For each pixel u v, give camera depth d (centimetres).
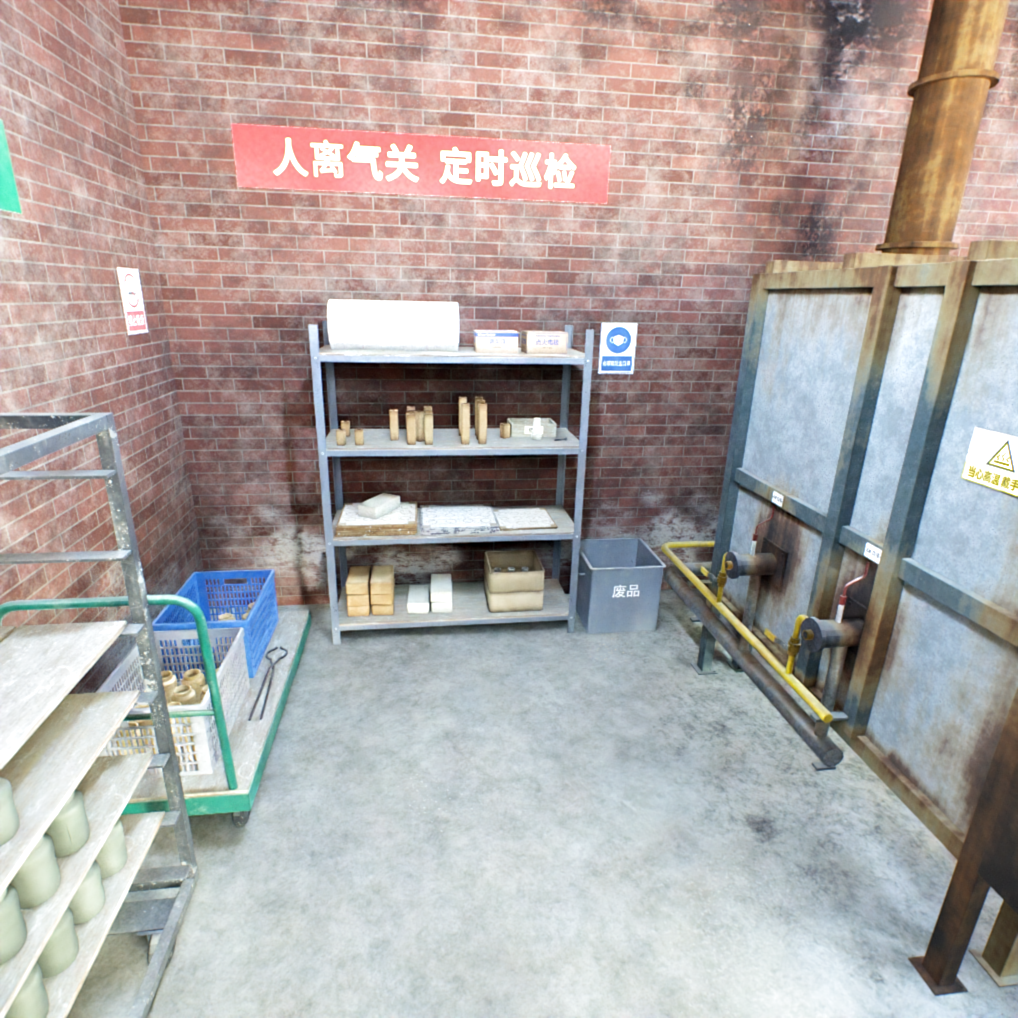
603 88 296.6
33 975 112.3
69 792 120.0
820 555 212.6
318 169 291.6
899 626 184.4
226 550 346.3
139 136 278.2
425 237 307.5
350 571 335.2
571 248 318.4
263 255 300.5
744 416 265.1
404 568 364.1
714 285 334.4
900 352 181.7
